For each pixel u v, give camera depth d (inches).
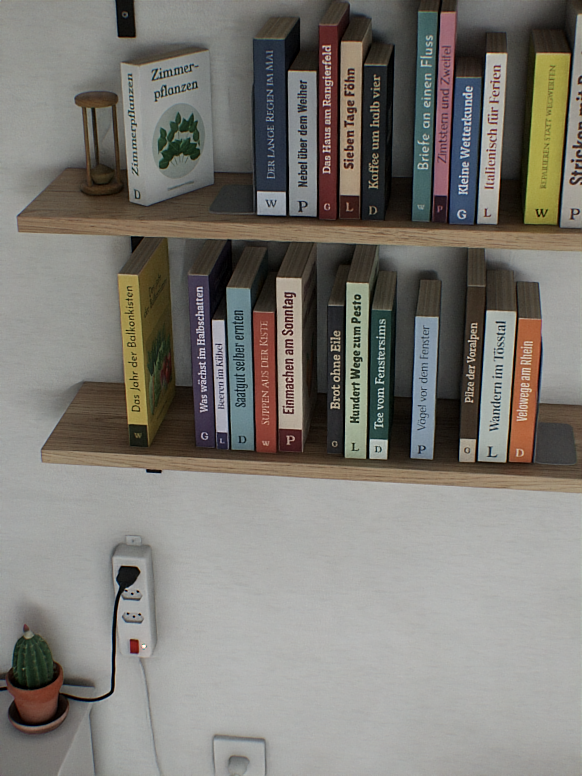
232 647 84.80
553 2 65.19
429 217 62.93
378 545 80.03
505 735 84.90
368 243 62.73
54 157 72.13
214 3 67.41
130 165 65.40
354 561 80.75
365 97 60.72
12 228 74.28
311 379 71.87
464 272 71.82
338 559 80.85
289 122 61.72
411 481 67.94
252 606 83.21
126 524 81.82
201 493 80.12
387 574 80.84
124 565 81.25
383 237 62.49
